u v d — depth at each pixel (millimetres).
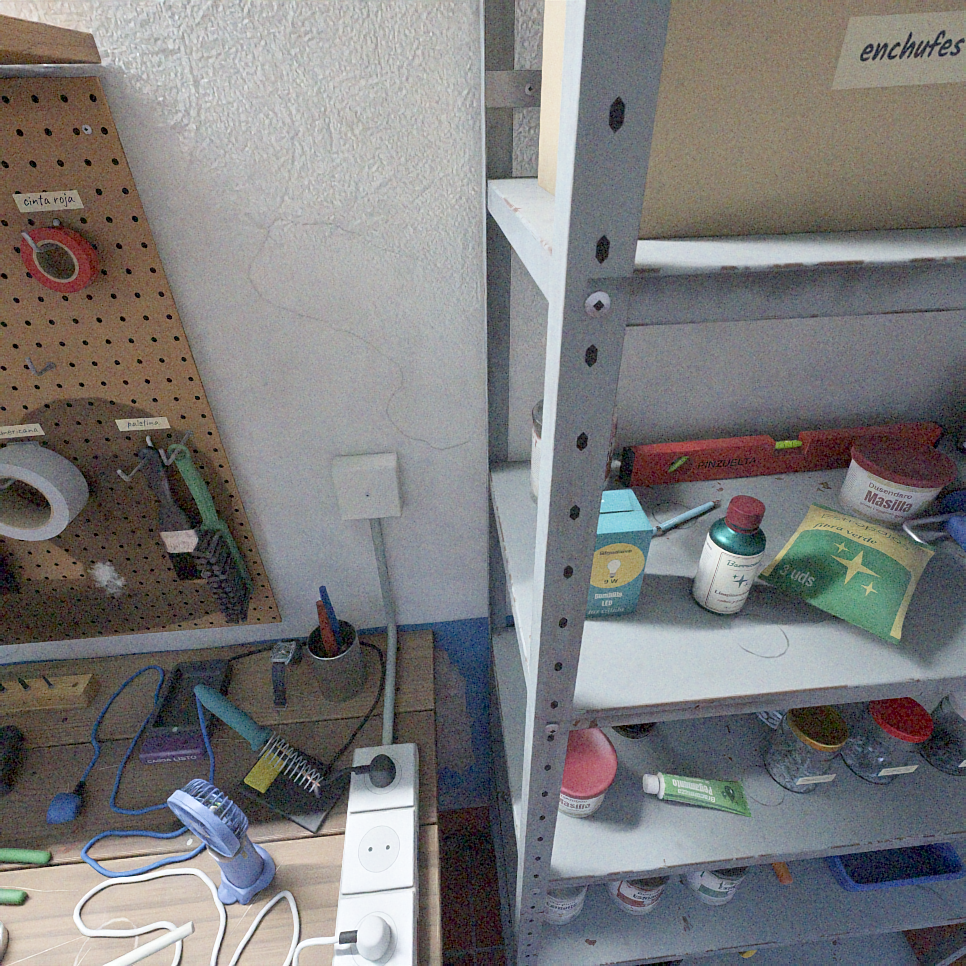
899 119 283
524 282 653
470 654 1044
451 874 1404
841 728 691
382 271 630
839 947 1194
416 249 620
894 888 966
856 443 655
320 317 654
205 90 521
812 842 692
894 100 278
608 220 235
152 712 850
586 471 311
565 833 705
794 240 297
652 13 197
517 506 691
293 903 644
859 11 256
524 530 652
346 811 732
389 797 706
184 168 555
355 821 683
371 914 604
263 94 527
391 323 666
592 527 336
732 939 911
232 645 964
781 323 714
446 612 970
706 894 937
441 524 854
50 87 491
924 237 297
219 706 724
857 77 270
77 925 630
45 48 424
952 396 806
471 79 535
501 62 519
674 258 268
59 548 782
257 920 631
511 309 670
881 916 933
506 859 1013
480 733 1205
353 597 927
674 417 781
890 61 268
